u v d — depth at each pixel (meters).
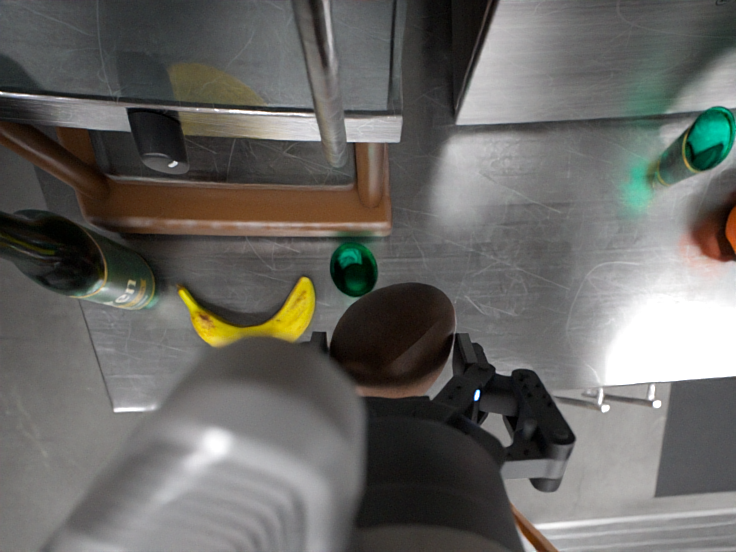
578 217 0.521
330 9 0.135
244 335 0.059
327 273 0.507
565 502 1.525
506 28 0.344
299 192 0.444
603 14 0.341
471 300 0.535
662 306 0.566
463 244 0.515
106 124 0.271
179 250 0.485
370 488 0.100
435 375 0.229
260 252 0.494
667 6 0.341
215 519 0.059
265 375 0.052
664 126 0.505
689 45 0.386
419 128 0.477
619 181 0.516
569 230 0.524
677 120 0.505
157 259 0.486
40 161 0.354
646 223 0.533
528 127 0.489
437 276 0.522
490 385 0.196
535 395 0.181
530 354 0.564
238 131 0.277
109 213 0.433
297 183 0.439
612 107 0.464
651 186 0.521
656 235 0.538
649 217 0.531
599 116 0.478
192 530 0.060
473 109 0.442
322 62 0.151
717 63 0.415
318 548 0.066
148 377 0.521
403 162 0.484
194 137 0.421
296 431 0.052
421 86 0.467
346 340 0.210
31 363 1.204
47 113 0.262
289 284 0.507
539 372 0.573
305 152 0.433
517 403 0.198
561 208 0.516
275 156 0.431
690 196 0.530
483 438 0.160
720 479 1.561
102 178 0.418
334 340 0.218
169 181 0.417
